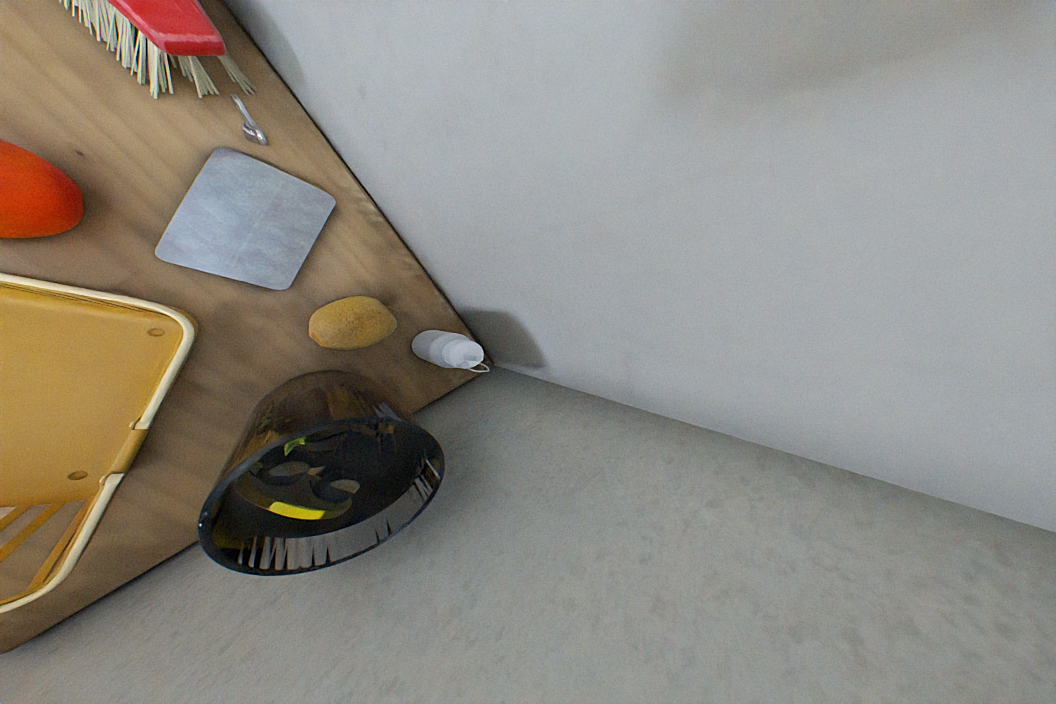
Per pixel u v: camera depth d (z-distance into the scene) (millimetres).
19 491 159
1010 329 65
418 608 123
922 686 71
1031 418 73
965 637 75
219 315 198
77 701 133
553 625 104
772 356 107
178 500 199
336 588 144
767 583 96
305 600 143
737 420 141
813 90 60
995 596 79
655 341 141
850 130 61
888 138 58
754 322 102
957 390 79
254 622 141
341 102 175
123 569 189
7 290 146
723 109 71
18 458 158
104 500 127
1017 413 74
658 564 111
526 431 210
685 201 90
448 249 216
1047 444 74
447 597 124
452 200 170
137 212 172
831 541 101
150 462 189
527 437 203
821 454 123
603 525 131
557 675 92
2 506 152
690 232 96
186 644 142
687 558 109
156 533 195
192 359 193
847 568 93
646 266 115
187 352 136
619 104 84
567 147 103
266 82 195
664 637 92
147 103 169
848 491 113
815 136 64
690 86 72
